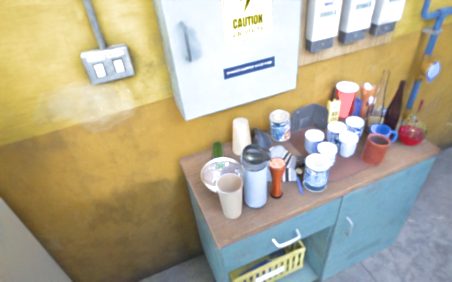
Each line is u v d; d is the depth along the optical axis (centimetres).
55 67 91.4
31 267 111.9
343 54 135.4
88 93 99.9
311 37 115.7
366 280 159.3
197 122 124.4
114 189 126.7
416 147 124.0
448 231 177.9
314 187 108.3
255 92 109.4
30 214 117.1
